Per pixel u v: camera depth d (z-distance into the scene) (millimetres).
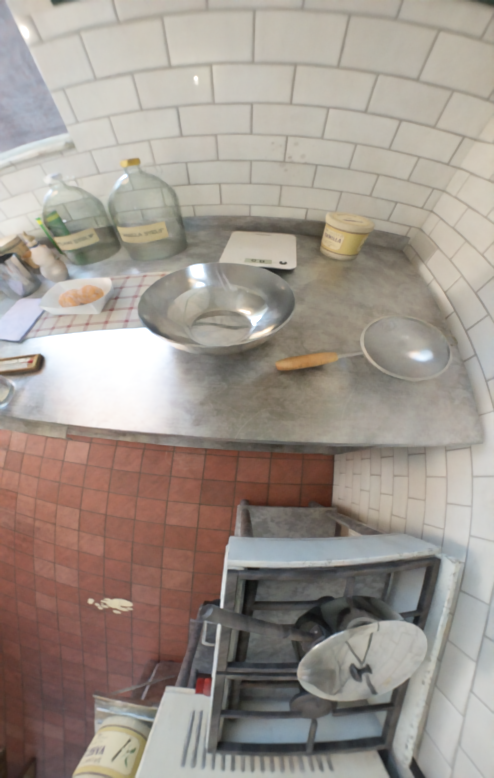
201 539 1043
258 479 1165
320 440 354
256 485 1153
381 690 125
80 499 1106
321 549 380
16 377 402
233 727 168
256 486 1151
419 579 315
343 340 425
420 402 377
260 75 153
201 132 275
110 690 567
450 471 432
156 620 828
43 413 372
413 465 573
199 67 140
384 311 458
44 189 376
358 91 162
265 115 232
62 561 949
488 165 202
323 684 137
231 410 374
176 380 394
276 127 258
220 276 410
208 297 439
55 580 893
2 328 450
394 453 678
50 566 928
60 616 786
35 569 909
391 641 161
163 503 1114
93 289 418
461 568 295
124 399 381
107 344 425
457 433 353
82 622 783
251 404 377
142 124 244
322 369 401
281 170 376
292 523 850
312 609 259
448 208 351
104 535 1034
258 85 171
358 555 334
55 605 817
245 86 174
